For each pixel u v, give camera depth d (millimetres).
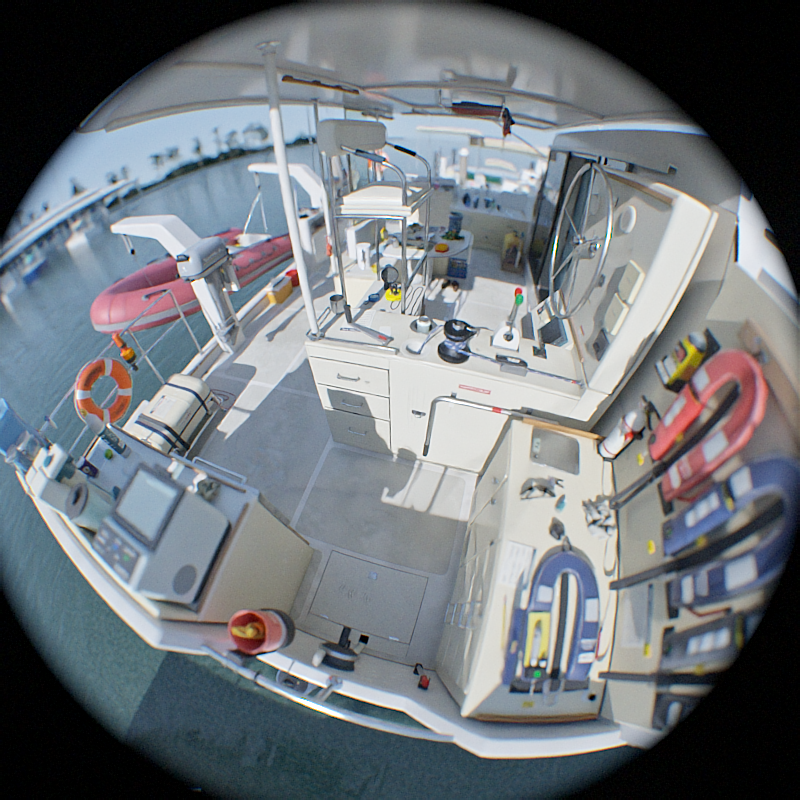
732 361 371
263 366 2651
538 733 418
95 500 597
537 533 869
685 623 364
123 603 504
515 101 1244
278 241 3527
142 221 1723
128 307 1993
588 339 1143
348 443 2088
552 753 349
